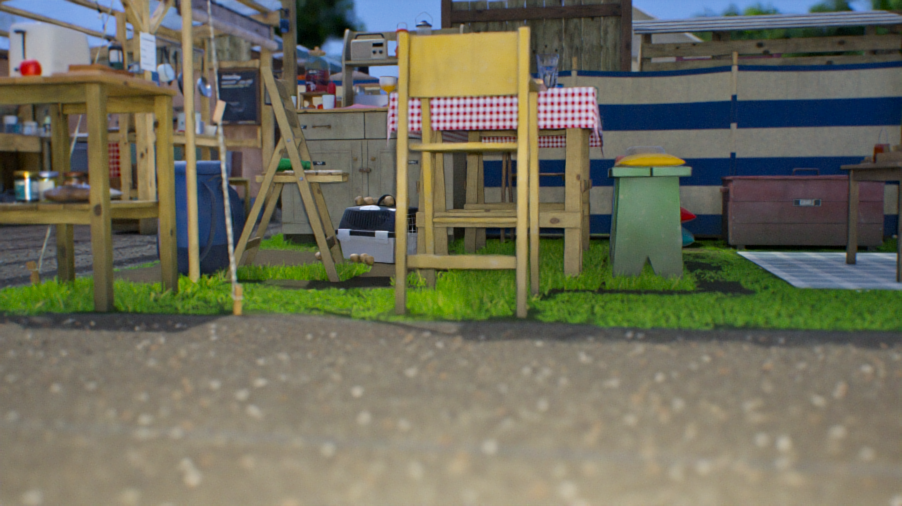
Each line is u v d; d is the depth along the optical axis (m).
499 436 1.322
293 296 2.930
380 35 5.598
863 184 4.598
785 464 1.178
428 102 2.850
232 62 8.880
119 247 5.258
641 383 1.659
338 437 1.323
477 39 2.521
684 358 1.888
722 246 4.897
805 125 5.165
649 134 5.405
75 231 7.042
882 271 3.583
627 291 3.024
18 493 1.093
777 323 2.305
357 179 5.226
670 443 1.281
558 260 3.712
